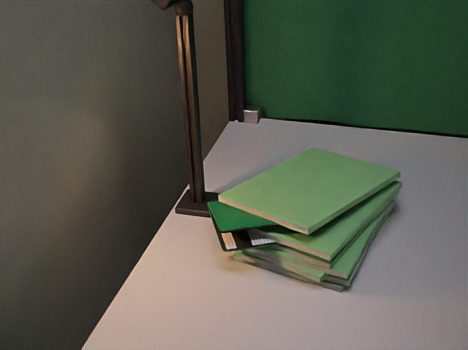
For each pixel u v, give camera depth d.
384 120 1.401
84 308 1.208
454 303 0.977
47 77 1.010
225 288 1.018
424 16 1.279
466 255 1.063
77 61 1.087
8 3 0.901
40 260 1.049
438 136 1.372
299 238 1.008
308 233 0.977
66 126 1.077
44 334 1.087
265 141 1.380
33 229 1.020
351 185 1.084
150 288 1.024
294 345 0.920
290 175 1.129
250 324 0.955
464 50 1.289
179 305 0.992
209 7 1.523
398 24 1.298
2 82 0.908
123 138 1.281
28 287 1.026
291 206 1.034
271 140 1.382
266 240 1.024
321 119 1.445
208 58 1.585
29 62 0.962
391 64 1.339
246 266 1.059
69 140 1.091
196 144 1.124
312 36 1.357
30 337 1.048
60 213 1.090
